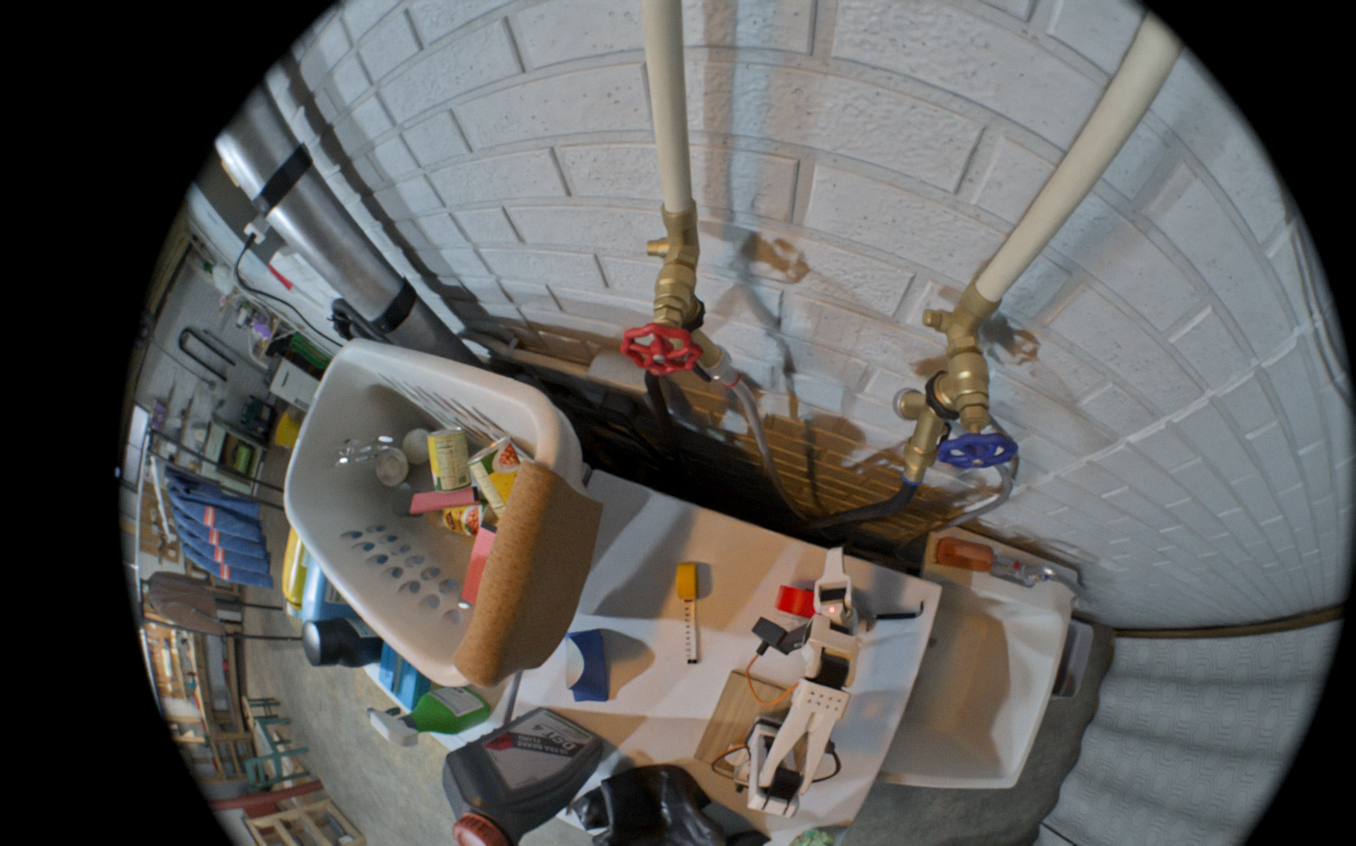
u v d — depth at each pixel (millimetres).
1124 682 1127
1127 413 274
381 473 534
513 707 597
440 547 605
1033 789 1234
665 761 554
